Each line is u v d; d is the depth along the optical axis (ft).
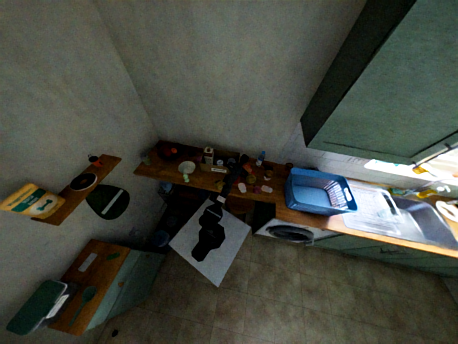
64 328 2.237
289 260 5.433
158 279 4.765
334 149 2.511
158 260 4.516
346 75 1.851
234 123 3.655
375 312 4.700
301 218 3.464
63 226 2.521
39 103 1.925
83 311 2.366
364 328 4.442
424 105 1.737
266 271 5.154
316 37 2.107
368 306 4.780
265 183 4.026
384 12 1.446
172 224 5.851
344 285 5.087
